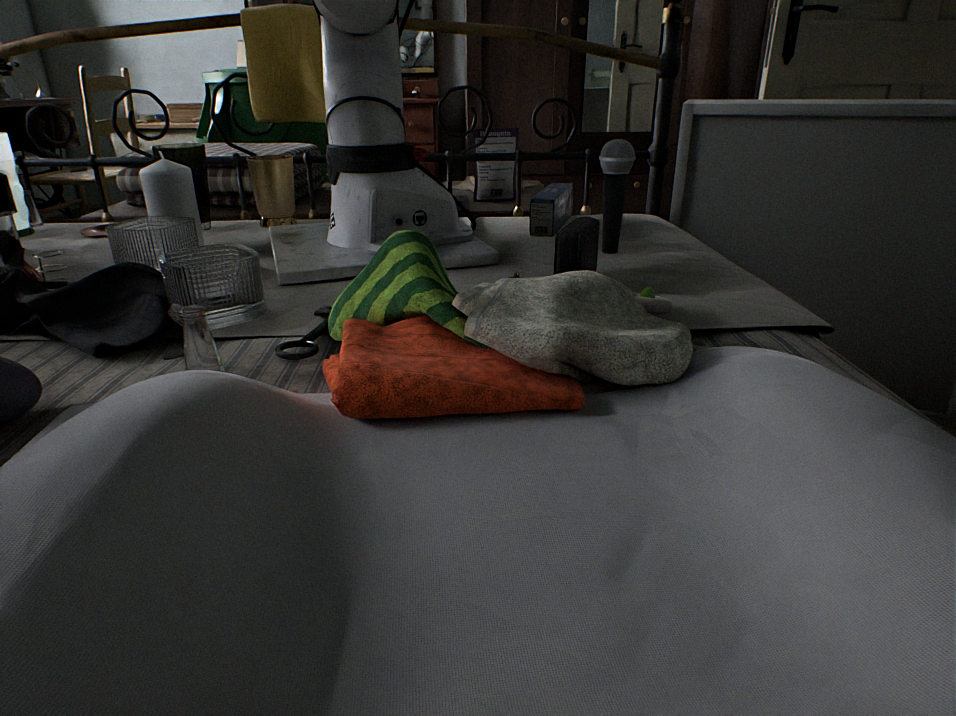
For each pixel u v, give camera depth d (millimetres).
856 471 346
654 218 1176
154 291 709
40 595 239
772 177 1553
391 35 892
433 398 453
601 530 353
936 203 1461
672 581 322
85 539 270
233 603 298
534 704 256
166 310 676
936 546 290
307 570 327
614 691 262
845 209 1527
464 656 280
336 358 543
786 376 448
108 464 310
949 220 1465
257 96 1164
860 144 1467
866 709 244
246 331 670
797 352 611
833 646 274
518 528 352
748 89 3259
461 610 303
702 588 317
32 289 696
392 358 483
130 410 356
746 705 255
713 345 649
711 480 387
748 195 1586
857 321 1613
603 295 565
